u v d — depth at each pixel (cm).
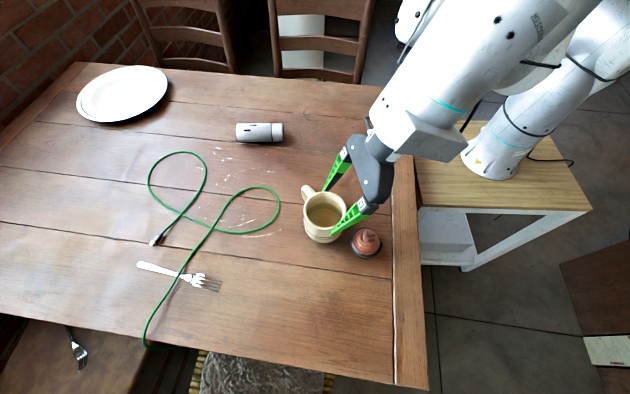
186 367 108.3
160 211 61.8
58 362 71.3
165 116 78.8
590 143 168.6
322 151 70.9
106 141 73.7
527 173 75.3
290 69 109.3
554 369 106.3
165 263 55.3
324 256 55.6
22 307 51.1
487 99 191.9
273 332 48.3
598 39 44.0
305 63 176.8
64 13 94.0
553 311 117.5
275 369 67.0
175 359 109.9
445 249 115.1
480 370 106.5
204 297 51.6
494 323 115.6
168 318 49.7
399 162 68.5
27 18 83.6
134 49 126.3
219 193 64.3
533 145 64.5
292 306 50.6
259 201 62.9
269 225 59.6
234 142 73.1
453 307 118.9
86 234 59.3
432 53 26.3
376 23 250.2
